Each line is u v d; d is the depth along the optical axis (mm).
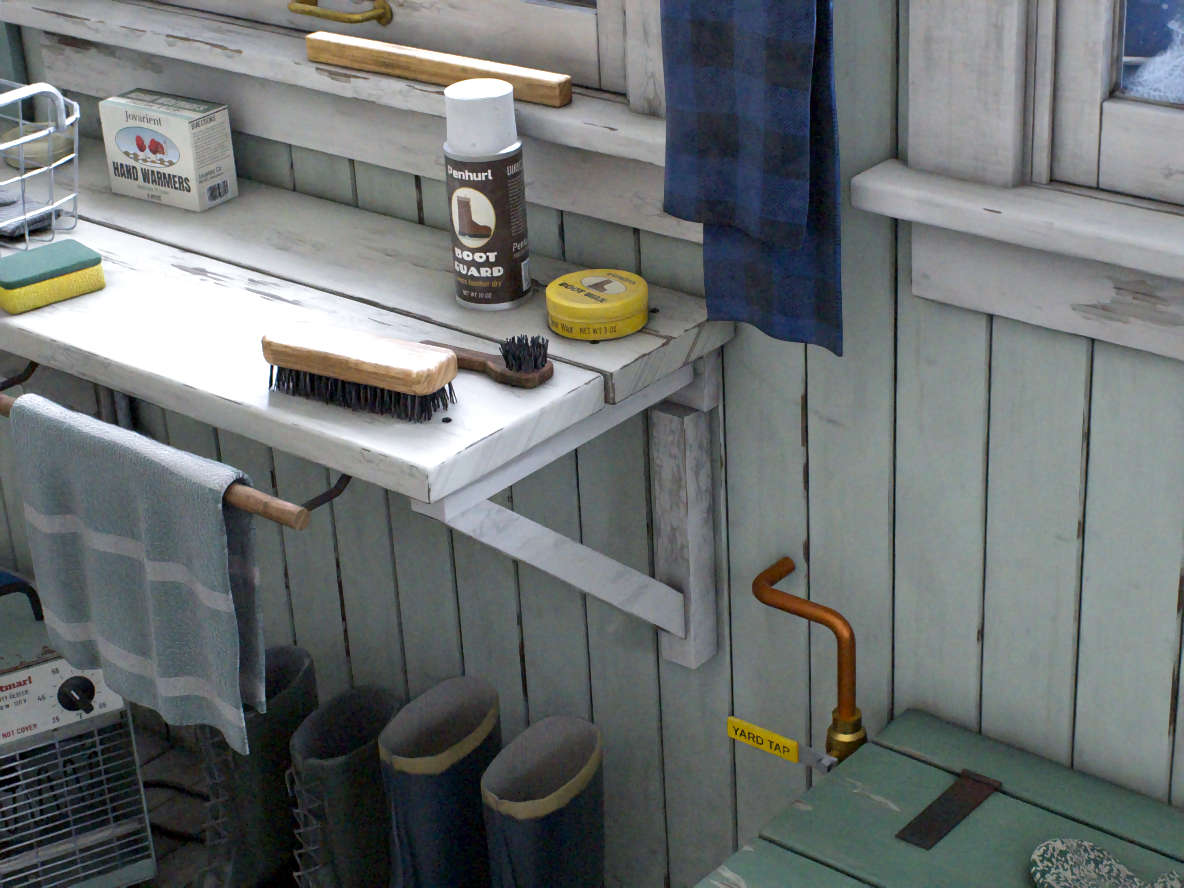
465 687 2201
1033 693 1878
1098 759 1860
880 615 1958
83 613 1971
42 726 2374
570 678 2262
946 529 1873
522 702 2328
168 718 1912
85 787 2618
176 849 2620
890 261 1808
